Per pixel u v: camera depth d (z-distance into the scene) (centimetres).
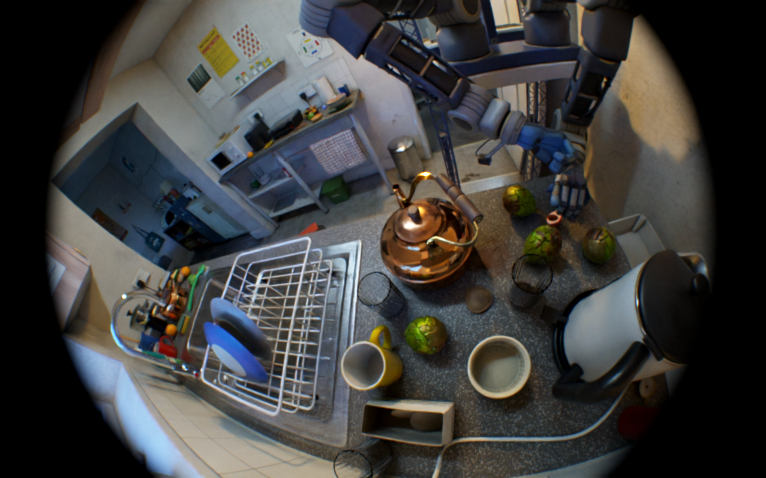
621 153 56.0
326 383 39.2
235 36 112.2
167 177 227.6
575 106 29.7
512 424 22.9
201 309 74.4
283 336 50.1
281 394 28.6
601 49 16.1
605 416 15.8
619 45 13.9
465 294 39.2
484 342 28.4
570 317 25.3
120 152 178.4
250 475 17.0
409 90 159.4
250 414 38.3
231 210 215.3
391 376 30.8
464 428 25.6
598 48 16.3
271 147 156.8
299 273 57.8
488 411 25.9
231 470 16.5
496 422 24.2
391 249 40.9
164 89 122.6
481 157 39.7
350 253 57.3
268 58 126.9
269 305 58.4
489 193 51.0
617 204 66.1
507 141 32.1
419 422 26.7
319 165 225.1
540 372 26.0
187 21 90.0
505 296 36.2
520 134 30.2
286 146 204.6
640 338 10.1
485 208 49.1
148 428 18.4
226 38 112.1
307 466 24.9
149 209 261.9
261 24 109.4
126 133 158.5
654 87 28.1
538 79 42.7
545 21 32.9
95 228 72.1
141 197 247.9
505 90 134.6
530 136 29.1
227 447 23.3
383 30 25.2
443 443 20.8
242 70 137.4
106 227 182.4
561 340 25.7
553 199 33.2
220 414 39.7
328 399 36.9
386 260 41.6
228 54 123.3
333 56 136.9
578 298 28.0
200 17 91.3
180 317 71.3
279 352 45.0
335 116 137.9
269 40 121.0
